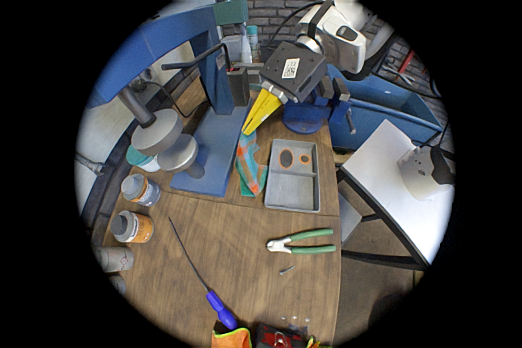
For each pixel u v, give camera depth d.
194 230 0.289
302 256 0.259
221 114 0.430
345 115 0.389
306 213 0.306
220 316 0.185
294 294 0.223
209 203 0.320
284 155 0.375
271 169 0.335
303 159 0.367
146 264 0.242
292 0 0.568
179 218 0.301
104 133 0.260
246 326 0.191
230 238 0.281
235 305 0.213
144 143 0.156
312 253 0.250
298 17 0.667
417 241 0.234
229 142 0.373
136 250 0.256
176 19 0.125
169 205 0.317
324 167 0.361
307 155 0.375
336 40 0.134
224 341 0.151
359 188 0.338
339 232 0.279
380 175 0.330
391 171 0.335
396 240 0.967
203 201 0.323
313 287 0.227
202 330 0.181
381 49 0.162
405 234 0.254
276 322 0.195
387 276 0.825
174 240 0.276
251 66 0.531
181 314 0.195
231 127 0.401
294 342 0.150
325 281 0.231
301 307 0.208
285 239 0.268
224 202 0.323
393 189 0.308
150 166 0.339
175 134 0.178
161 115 0.175
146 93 0.379
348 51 0.138
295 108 0.370
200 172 0.308
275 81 0.194
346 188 1.251
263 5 0.617
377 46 0.163
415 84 0.804
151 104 0.429
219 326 0.189
